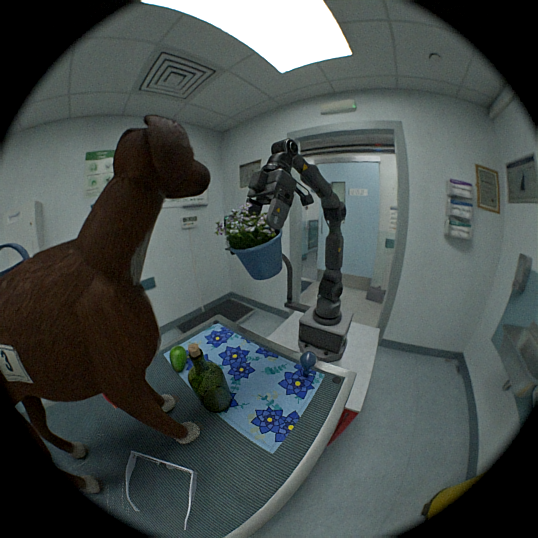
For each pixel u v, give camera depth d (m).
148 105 0.823
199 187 0.248
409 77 0.432
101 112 0.542
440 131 0.596
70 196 0.646
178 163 0.151
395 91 0.662
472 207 0.634
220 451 0.190
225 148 1.897
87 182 0.758
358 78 0.688
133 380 0.128
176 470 0.120
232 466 0.160
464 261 0.780
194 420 0.253
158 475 0.091
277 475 0.145
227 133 1.808
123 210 0.136
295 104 1.223
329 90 0.947
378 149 1.810
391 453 0.409
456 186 0.651
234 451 0.195
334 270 0.600
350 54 0.429
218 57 0.523
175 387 0.334
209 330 0.594
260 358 0.468
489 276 0.609
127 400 0.113
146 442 0.156
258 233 0.309
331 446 0.599
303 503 0.238
